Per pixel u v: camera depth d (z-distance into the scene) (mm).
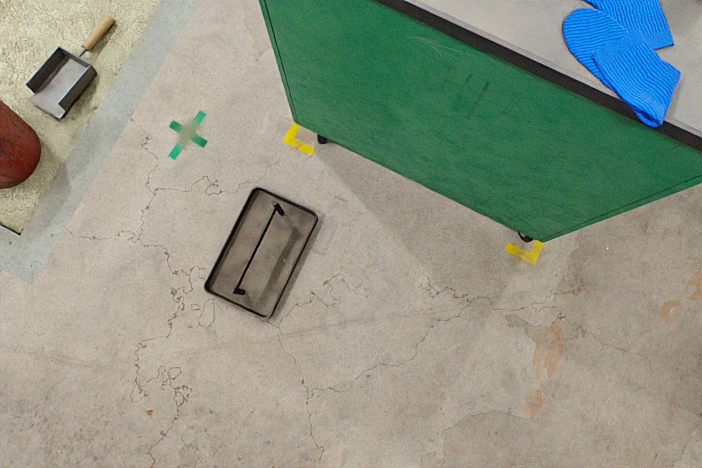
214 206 1505
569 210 1085
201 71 1566
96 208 1504
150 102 1552
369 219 1500
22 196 1529
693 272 1478
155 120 1543
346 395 1427
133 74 1565
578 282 1474
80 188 1512
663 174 782
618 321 1457
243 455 1403
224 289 1464
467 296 1467
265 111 1548
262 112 1547
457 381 1433
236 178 1517
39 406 1422
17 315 1458
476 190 1243
